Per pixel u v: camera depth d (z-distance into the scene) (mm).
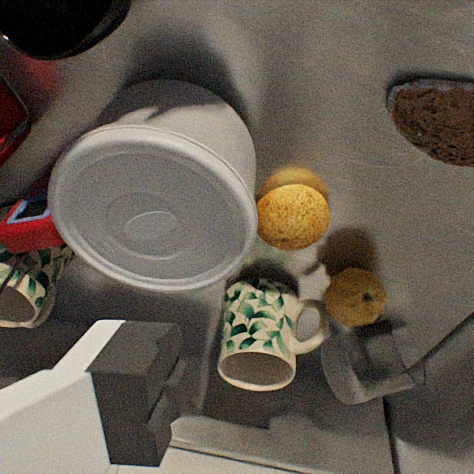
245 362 518
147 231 326
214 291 541
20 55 357
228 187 285
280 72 344
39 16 319
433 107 341
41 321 499
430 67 331
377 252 468
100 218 323
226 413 590
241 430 579
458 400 513
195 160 273
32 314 453
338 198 423
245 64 343
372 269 486
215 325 592
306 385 649
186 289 363
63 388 61
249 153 342
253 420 593
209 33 329
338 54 331
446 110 339
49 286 451
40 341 595
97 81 365
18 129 371
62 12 318
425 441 554
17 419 56
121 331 74
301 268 497
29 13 319
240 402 606
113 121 293
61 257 468
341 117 365
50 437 61
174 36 334
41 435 59
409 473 570
